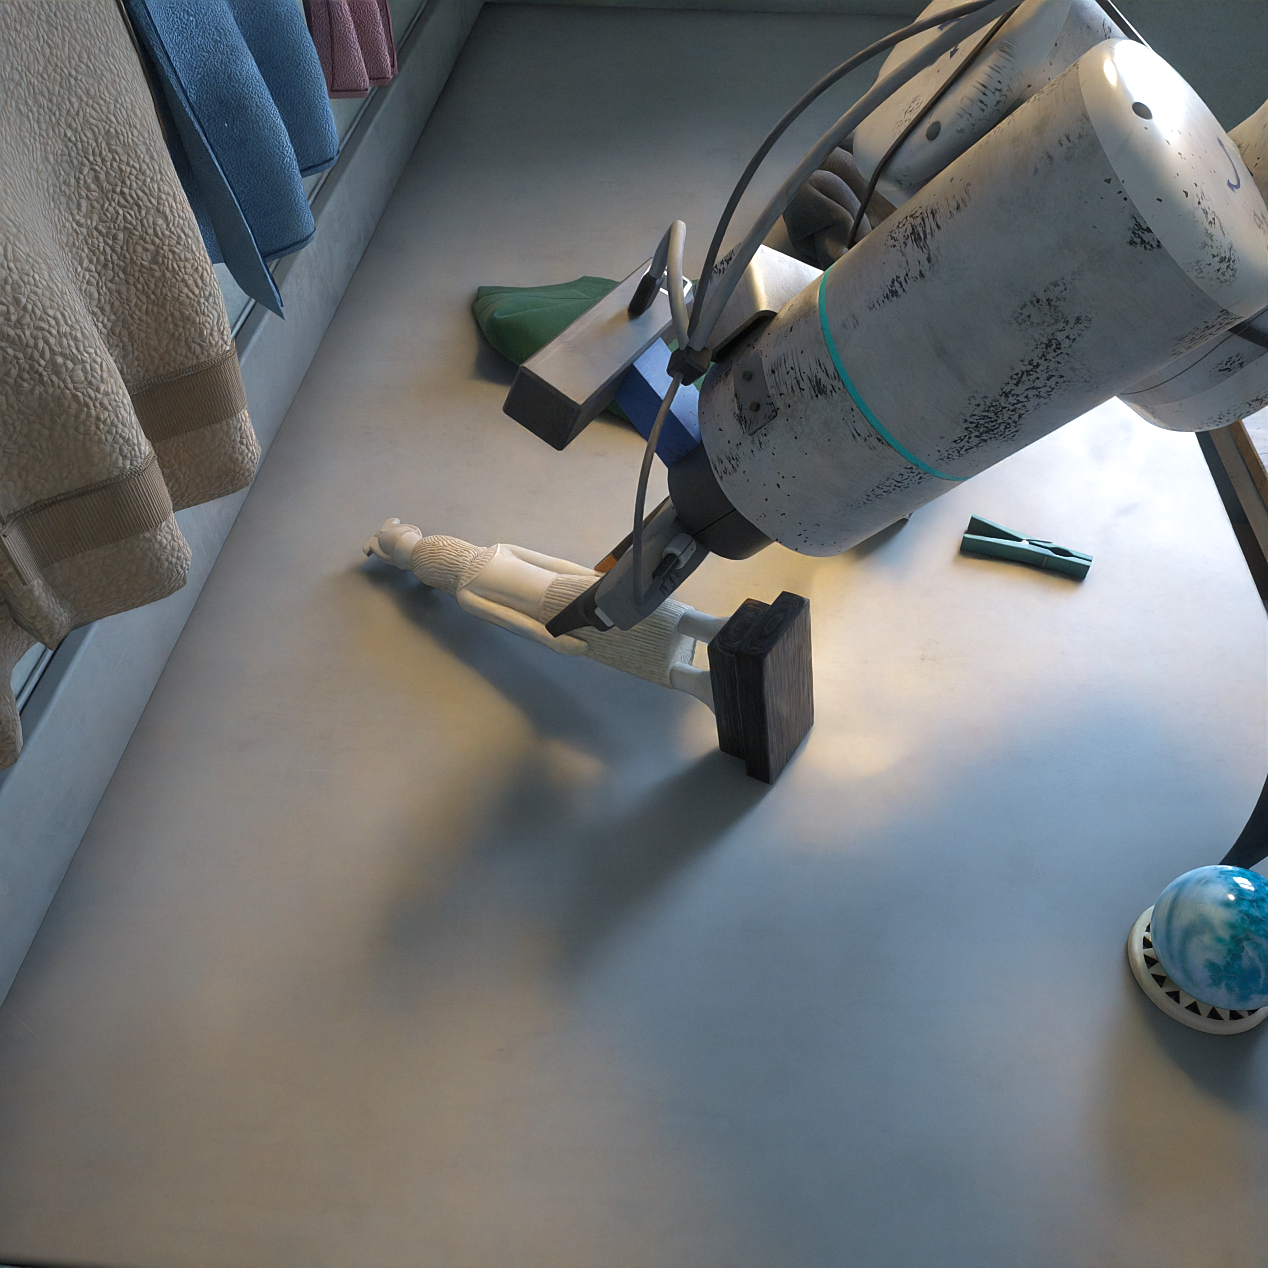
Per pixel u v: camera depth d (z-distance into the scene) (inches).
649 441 17.01
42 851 19.74
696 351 17.25
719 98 43.21
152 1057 18.34
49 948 19.62
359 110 35.86
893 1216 16.76
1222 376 18.36
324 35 22.28
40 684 20.06
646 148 40.35
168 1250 16.44
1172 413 19.48
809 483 16.52
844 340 15.29
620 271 34.71
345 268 33.66
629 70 44.97
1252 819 19.32
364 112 36.36
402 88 38.26
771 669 19.88
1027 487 27.91
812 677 21.81
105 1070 18.19
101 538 14.82
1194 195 12.37
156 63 16.76
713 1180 17.09
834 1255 16.41
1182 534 26.77
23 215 13.06
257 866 20.71
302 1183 17.05
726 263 17.45
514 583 23.38
